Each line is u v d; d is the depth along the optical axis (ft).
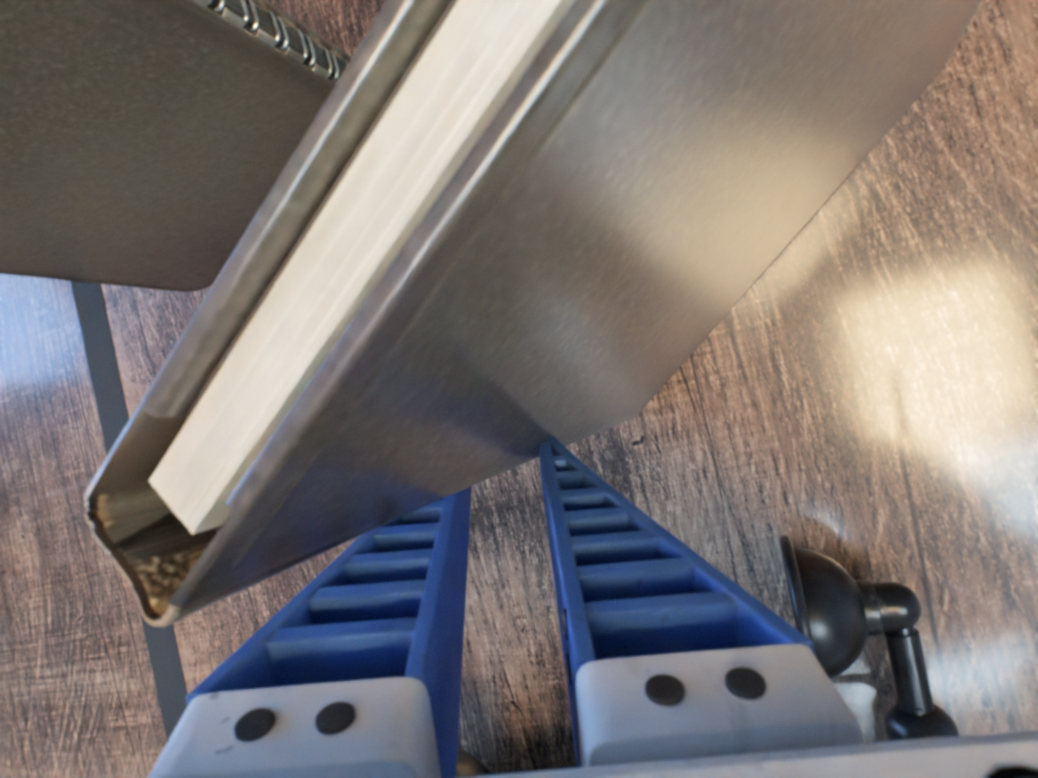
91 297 1.340
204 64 0.661
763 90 0.325
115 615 1.357
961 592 0.828
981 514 0.817
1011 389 0.801
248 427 0.237
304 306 0.226
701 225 0.427
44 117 0.659
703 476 0.933
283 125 0.807
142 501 0.271
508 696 1.054
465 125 0.202
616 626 0.307
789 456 0.892
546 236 0.250
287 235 0.221
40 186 0.766
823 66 0.378
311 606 0.340
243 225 1.031
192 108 0.720
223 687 0.280
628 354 0.556
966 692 0.831
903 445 0.844
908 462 0.843
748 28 0.256
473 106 0.201
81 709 1.405
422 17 0.199
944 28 0.600
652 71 0.220
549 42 0.178
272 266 0.226
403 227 0.211
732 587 0.315
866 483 0.861
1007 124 0.791
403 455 0.303
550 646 1.025
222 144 0.803
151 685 1.330
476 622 1.068
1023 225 0.789
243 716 0.255
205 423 0.244
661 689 0.251
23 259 0.913
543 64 0.179
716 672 0.260
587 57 0.184
